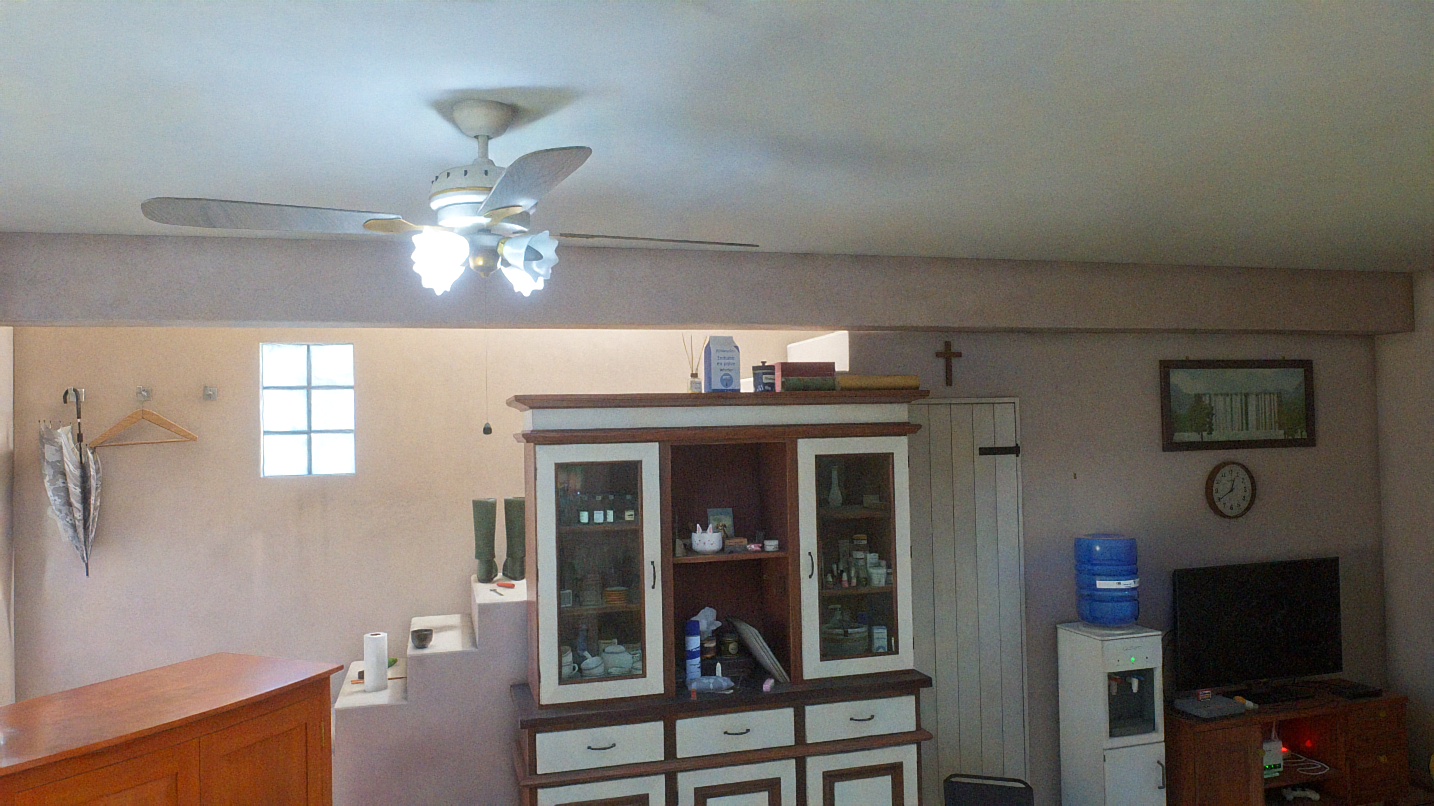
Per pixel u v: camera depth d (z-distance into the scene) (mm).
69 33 1683
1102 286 4383
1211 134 2447
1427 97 2184
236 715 2650
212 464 4279
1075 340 4599
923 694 4311
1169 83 2069
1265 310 4628
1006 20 1730
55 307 3262
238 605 4287
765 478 4048
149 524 4203
